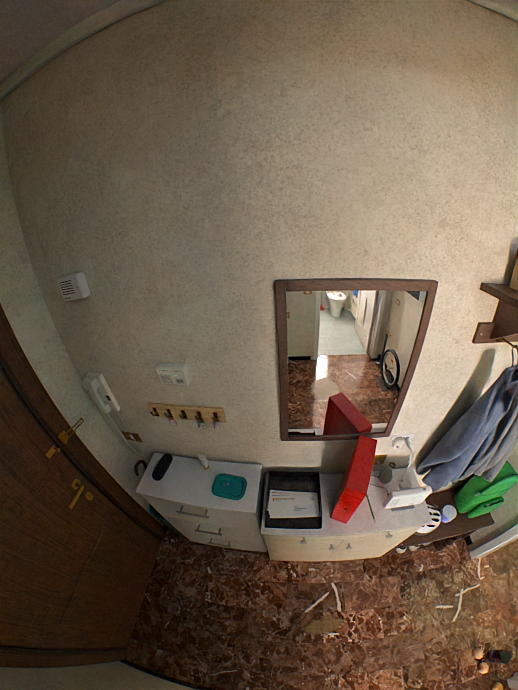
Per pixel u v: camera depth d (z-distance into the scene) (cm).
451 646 48.5
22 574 38.6
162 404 91.1
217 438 99.5
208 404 88.6
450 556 99.5
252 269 61.2
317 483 100.5
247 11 27.4
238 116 42.4
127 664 53.2
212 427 95.7
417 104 34.9
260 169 48.6
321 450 96.8
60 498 68.4
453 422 82.7
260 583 111.3
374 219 51.1
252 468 102.6
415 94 33.7
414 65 29.7
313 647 70.9
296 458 101.5
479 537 93.6
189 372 81.4
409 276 56.7
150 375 84.8
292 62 34.4
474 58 23.9
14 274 58.9
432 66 28.7
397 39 26.9
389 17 23.9
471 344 63.8
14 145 43.5
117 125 43.5
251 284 63.3
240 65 35.6
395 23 24.5
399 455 96.0
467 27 19.4
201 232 57.5
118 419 103.9
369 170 45.5
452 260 52.4
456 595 74.9
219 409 87.4
